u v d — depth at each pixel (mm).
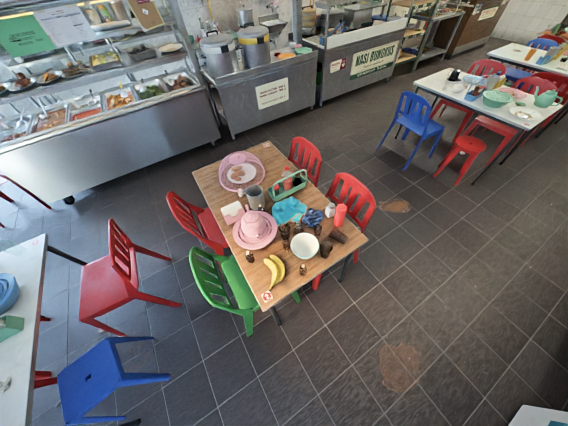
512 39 5225
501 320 1560
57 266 2012
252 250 1192
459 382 1359
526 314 1573
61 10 1571
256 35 2420
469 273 1785
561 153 2637
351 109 3518
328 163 2723
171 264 1973
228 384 1415
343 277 1820
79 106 2214
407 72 4325
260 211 1254
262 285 1070
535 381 1337
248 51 2549
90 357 1164
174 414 1333
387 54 3553
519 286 1698
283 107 3154
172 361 1508
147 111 2230
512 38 5217
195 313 1700
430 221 2121
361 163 2693
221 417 1316
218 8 3612
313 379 1410
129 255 1423
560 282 1698
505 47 2951
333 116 3410
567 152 2643
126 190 2604
